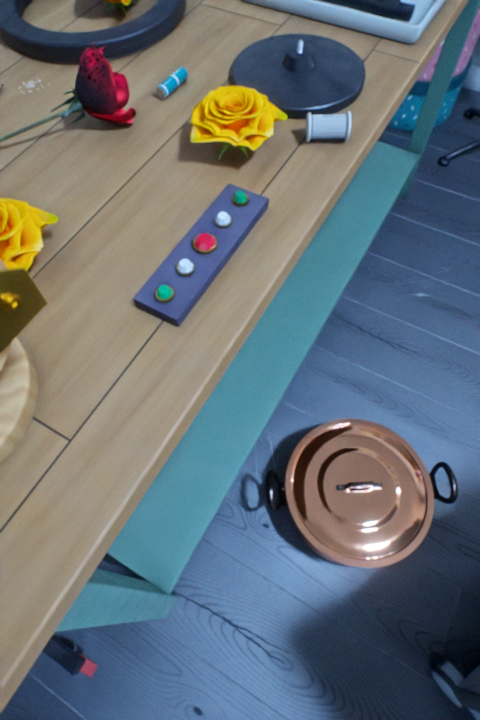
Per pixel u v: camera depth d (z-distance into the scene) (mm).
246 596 957
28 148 499
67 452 332
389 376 1197
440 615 932
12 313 234
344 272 1152
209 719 860
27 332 383
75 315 390
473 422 1130
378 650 906
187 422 357
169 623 937
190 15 629
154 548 849
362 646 910
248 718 859
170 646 918
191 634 927
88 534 304
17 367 345
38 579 292
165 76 559
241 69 540
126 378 360
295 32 601
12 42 583
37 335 381
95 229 438
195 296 384
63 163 486
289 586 965
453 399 1161
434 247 1406
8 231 391
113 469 325
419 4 621
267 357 1039
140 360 367
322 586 963
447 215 1469
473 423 1129
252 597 956
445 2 629
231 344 374
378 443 984
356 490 934
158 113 524
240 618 938
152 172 476
